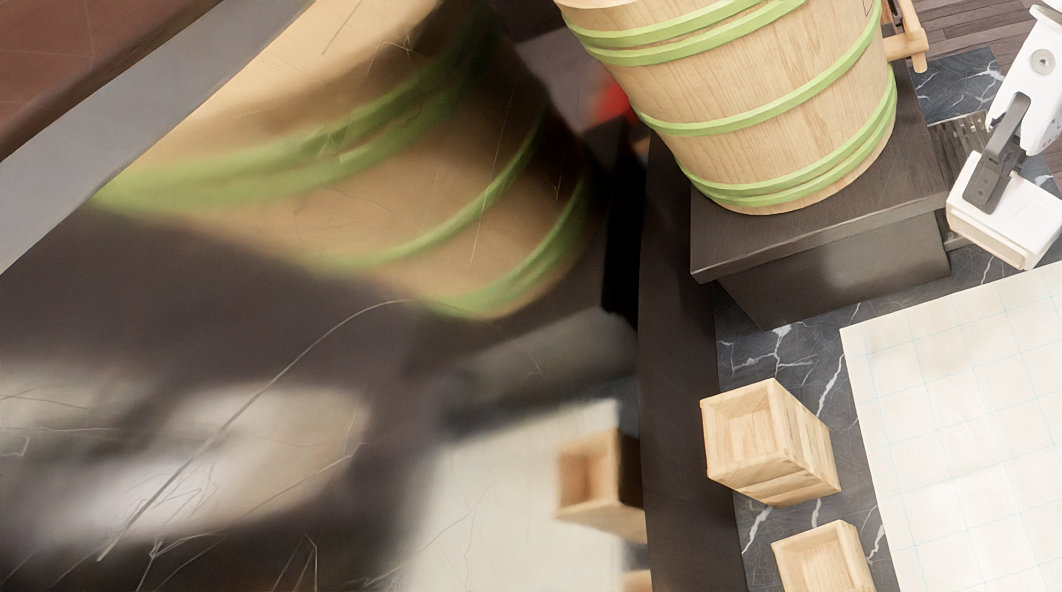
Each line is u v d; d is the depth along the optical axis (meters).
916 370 0.740
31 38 0.062
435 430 0.274
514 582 0.293
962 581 0.610
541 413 0.367
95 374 0.184
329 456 0.227
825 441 0.673
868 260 0.722
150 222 0.204
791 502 0.646
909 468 0.677
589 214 0.512
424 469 0.262
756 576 0.613
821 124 0.559
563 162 0.480
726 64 0.446
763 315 0.741
